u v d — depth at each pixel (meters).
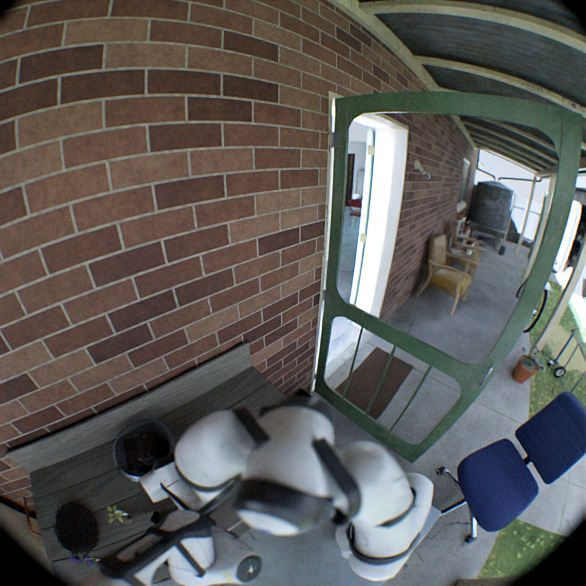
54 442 0.456
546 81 0.580
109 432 0.633
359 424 1.498
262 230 0.916
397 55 1.115
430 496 0.282
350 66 0.897
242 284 0.939
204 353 0.914
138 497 0.468
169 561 0.177
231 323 0.966
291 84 0.742
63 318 0.486
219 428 0.265
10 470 0.293
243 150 0.732
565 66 0.344
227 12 0.458
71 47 0.250
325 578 0.286
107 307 0.584
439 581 0.363
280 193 0.912
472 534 0.541
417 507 0.261
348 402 1.528
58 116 0.321
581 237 3.611
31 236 0.372
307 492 0.183
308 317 1.368
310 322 1.404
